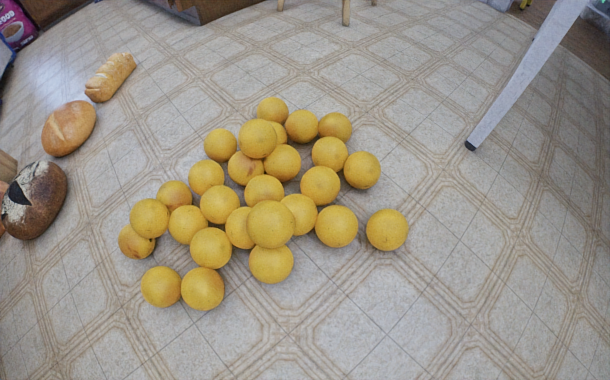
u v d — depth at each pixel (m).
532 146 0.526
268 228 0.316
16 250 0.405
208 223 0.445
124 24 1.021
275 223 0.318
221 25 0.851
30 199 0.382
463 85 0.639
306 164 0.502
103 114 0.624
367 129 0.546
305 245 0.423
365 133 0.540
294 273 0.400
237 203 0.414
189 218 0.378
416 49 0.732
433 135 0.538
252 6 0.941
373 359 0.327
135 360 0.318
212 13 0.855
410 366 0.317
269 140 0.401
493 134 0.543
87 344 0.322
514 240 0.406
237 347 0.341
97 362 0.308
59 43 1.091
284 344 0.344
